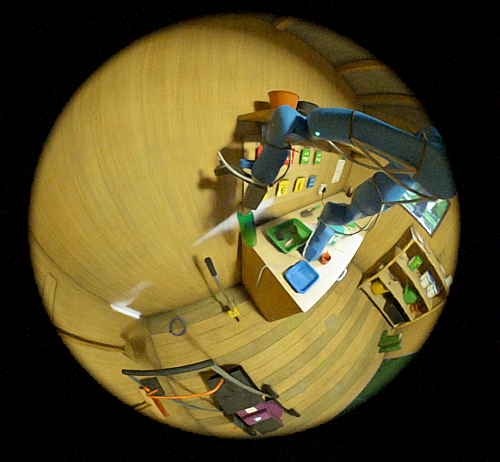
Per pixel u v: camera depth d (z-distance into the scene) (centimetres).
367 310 83.1
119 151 21.2
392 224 77.4
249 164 32.4
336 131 12.9
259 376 54.1
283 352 72.4
